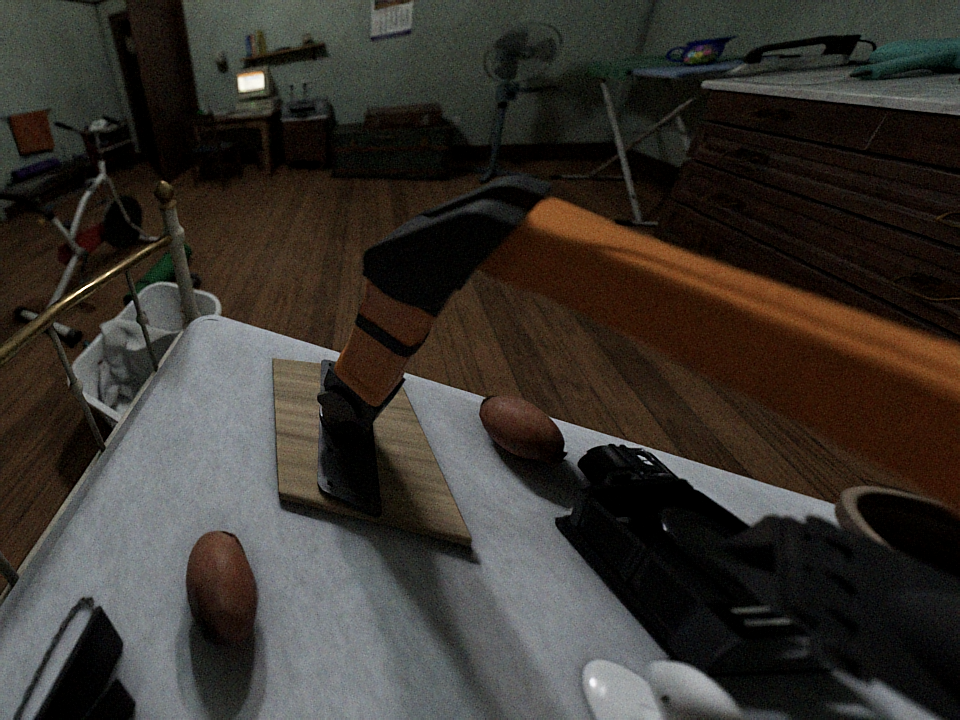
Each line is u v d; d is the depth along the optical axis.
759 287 0.148
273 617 0.310
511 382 0.988
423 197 2.268
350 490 0.373
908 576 0.167
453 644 0.281
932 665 0.150
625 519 0.323
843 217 0.809
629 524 0.320
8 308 1.801
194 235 2.285
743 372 0.146
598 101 2.277
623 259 0.167
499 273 0.207
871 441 0.126
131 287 0.597
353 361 0.359
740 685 0.244
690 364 0.158
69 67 3.935
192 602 0.301
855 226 0.789
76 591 0.348
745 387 0.147
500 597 0.301
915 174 0.705
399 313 0.285
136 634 0.315
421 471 0.386
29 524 0.846
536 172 2.355
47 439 1.055
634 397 0.897
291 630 0.301
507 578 0.311
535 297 1.280
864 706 0.230
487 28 2.426
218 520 0.385
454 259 0.216
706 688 0.196
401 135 2.509
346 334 1.259
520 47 2.064
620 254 0.169
